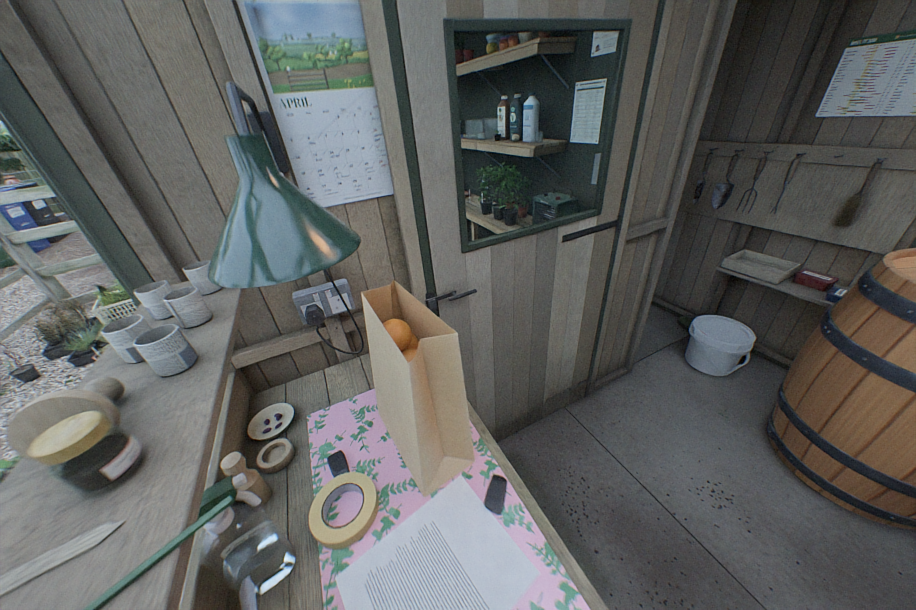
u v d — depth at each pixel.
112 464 0.296
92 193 0.612
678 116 1.256
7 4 0.481
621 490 1.432
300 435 0.797
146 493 0.298
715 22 1.128
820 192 1.584
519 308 1.291
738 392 1.825
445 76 0.793
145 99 0.608
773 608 1.076
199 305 0.538
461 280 1.097
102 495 0.300
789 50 1.566
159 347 0.414
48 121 0.553
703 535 1.265
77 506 0.293
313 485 0.683
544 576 0.520
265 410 0.854
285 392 0.930
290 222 0.330
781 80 1.621
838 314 1.224
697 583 1.145
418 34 0.729
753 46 1.675
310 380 0.962
